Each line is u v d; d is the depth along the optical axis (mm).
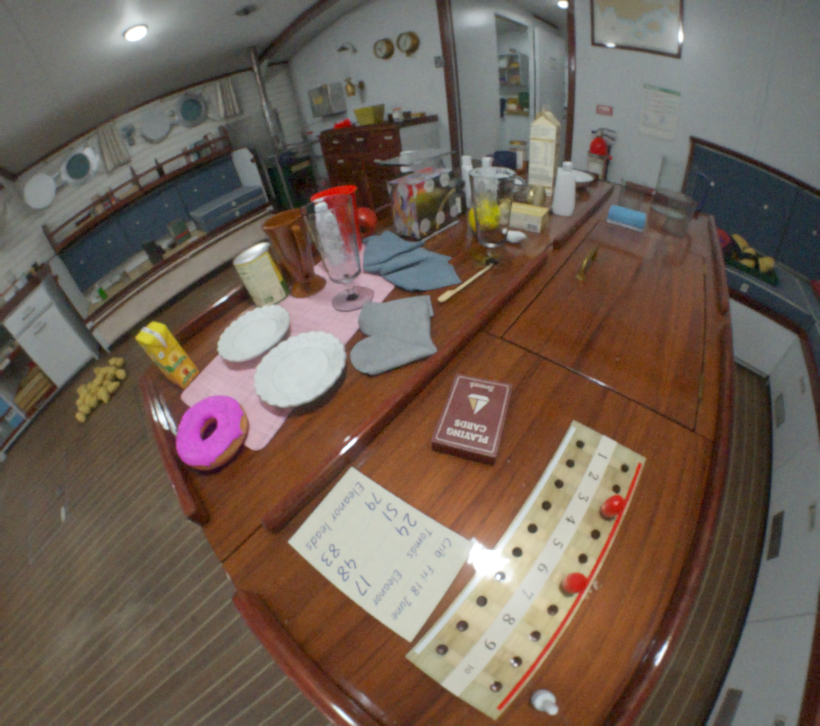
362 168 2253
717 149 980
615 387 339
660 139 1180
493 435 299
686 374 334
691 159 1047
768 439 854
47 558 717
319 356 407
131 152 1724
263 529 268
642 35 827
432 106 1947
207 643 638
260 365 397
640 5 704
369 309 472
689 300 435
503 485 281
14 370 1399
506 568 209
